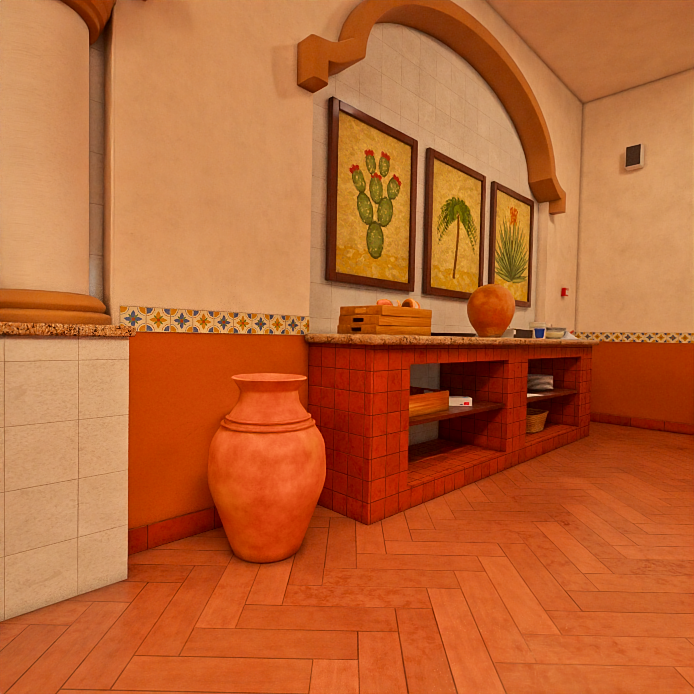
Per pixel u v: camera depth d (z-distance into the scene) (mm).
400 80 3092
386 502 2274
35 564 1467
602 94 4980
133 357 1839
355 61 2495
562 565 1835
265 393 1792
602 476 3054
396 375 2293
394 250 3077
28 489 1446
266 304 2278
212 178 2051
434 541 2027
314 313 2631
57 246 1549
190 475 2028
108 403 1603
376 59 2919
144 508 1891
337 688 1170
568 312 5111
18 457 1425
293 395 1859
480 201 3840
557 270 4849
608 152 5009
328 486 2378
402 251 3137
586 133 5167
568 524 2245
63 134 1555
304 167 2416
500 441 3195
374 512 2212
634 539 2090
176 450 1978
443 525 2202
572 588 1666
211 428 2091
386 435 2255
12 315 1426
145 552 1870
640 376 4808
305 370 2469
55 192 1539
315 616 1468
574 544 2026
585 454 3637
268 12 2226
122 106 1777
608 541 2064
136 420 1856
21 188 1486
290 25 2320
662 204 4661
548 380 3975
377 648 1323
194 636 1359
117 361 1619
